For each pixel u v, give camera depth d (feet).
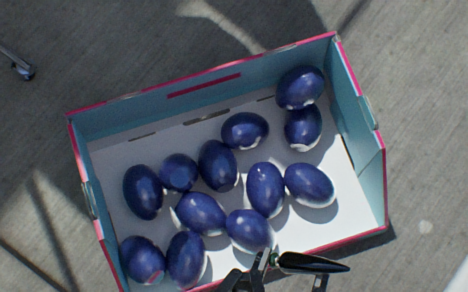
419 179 6.273
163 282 6.008
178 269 5.771
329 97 6.456
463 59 6.611
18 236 6.139
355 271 6.038
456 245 6.100
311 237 6.115
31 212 6.200
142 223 6.157
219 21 6.737
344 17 6.743
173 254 5.801
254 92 6.318
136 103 5.749
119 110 5.764
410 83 6.542
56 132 6.416
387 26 6.714
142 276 5.739
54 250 6.102
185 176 5.888
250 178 6.017
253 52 6.641
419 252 6.083
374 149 5.595
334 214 6.174
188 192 5.977
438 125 6.421
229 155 6.065
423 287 5.996
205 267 5.885
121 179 6.274
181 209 5.911
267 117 6.440
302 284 6.008
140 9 6.777
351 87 5.675
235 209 6.190
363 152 5.851
